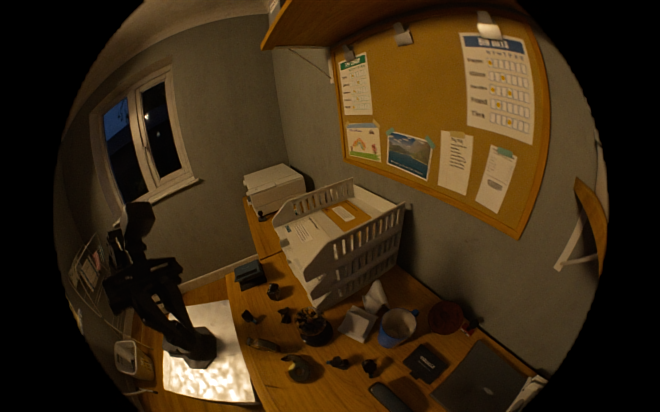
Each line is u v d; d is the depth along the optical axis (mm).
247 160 1276
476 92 204
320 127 803
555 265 122
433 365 273
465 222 351
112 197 692
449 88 251
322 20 279
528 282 194
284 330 447
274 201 1027
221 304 624
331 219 582
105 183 587
